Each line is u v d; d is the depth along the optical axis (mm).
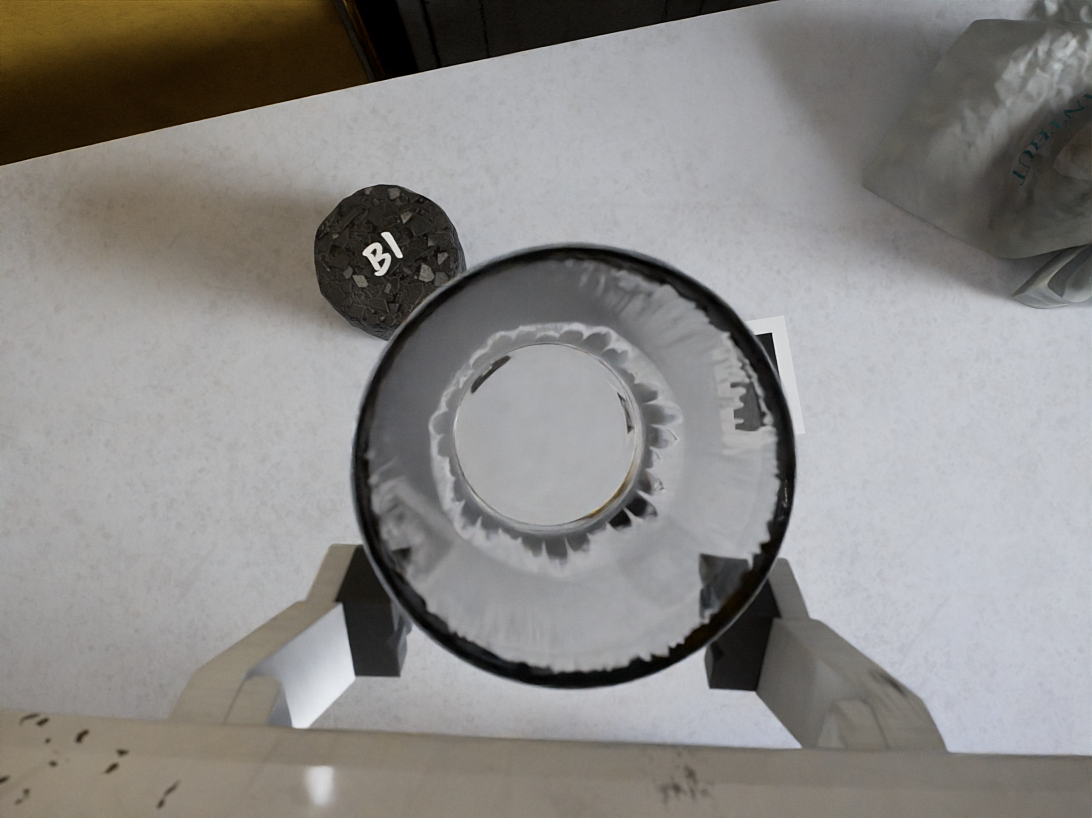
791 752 89
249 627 544
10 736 88
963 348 548
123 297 559
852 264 552
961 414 545
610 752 88
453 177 560
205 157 564
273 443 551
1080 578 538
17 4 562
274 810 81
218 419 553
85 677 544
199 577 547
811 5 564
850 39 562
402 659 132
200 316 557
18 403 556
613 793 83
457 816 80
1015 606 537
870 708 102
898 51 561
